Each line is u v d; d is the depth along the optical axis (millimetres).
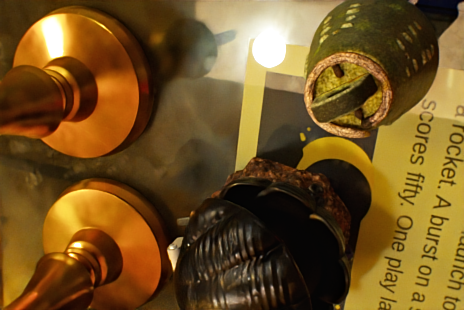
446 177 297
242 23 309
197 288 246
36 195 386
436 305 318
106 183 352
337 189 317
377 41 215
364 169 309
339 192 317
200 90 327
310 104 213
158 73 332
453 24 276
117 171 360
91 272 330
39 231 394
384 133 301
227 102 324
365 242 321
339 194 318
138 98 320
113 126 328
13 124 272
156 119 341
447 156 294
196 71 325
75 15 318
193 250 252
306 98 213
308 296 240
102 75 319
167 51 327
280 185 274
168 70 330
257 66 312
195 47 321
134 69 316
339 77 207
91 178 359
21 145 378
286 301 234
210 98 326
